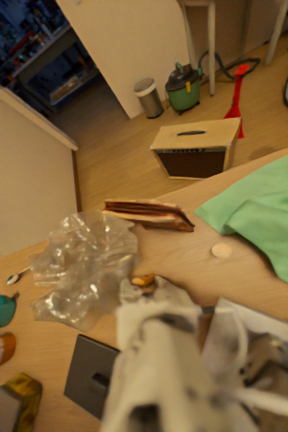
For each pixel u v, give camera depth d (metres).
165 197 0.274
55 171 1.678
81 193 1.839
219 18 1.378
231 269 0.189
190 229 0.207
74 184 1.861
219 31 1.461
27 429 0.199
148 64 1.570
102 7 1.171
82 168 2.068
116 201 0.166
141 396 0.066
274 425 0.074
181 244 0.227
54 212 1.350
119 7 1.190
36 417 0.208
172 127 0.968
